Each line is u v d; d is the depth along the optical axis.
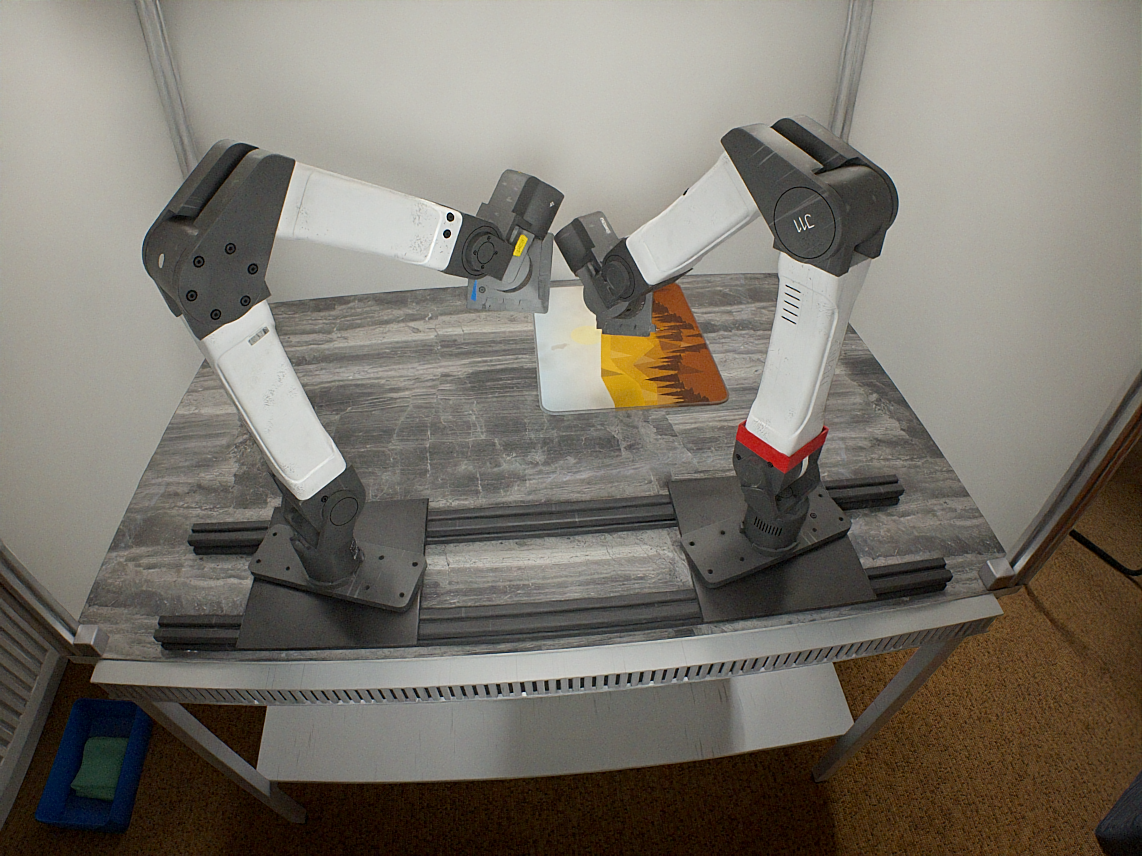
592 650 0.636
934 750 1.240
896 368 0.943
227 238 0.372
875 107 0.901
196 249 0.358
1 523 0.527
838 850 1.102
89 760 1.175
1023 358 0.656
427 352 1.024
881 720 0.962
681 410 0.909
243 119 0.917
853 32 0.875
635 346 1.023
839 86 0.955
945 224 0.776
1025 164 0.605
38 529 0.586
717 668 0.636
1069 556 1.610
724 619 0.617
